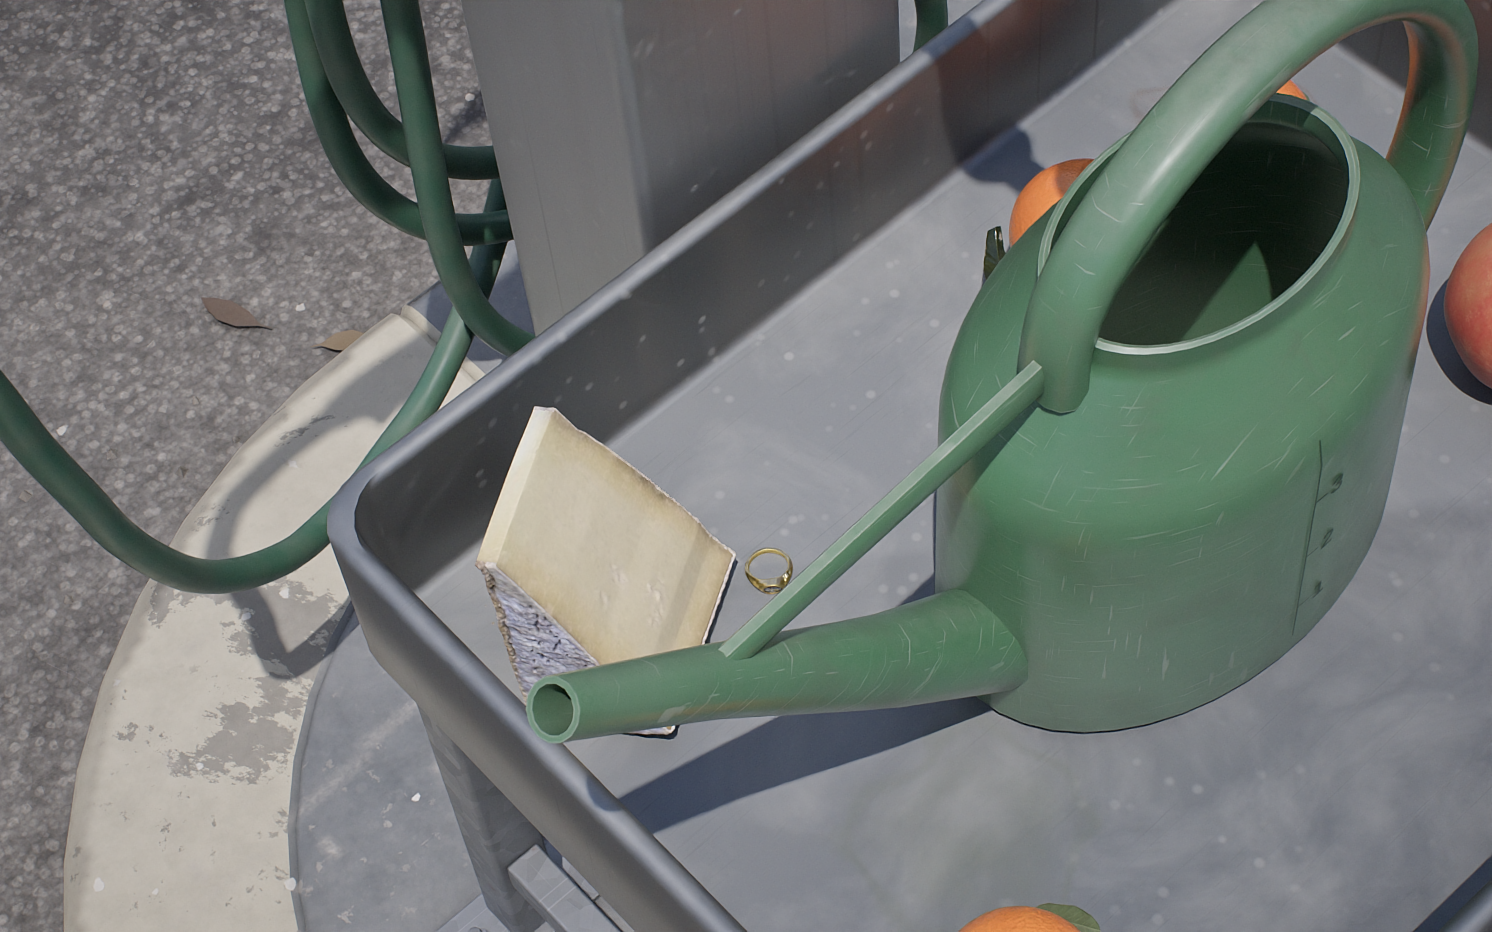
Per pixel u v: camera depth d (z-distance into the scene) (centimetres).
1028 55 128.3
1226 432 99.7
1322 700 113.5
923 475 95.8
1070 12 128.6
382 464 112.4
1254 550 104.7
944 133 127.3
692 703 90.6
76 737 168.1
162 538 175.7
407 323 165.2
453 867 145.0
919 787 112.5
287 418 162.0
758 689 93.8
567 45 113.5
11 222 191.0
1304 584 110.3
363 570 109.7
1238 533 102.9
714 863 111.3
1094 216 94.5
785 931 109.5
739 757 113.9
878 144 123.6
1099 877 109.8
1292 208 114.6
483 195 189.6
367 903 144.2
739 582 118.5
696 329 122.5
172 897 145.3
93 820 148.3
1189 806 111.3
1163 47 133.6
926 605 105.7
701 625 115.4
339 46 125.5
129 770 149.7
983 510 102.5
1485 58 125.0
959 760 113.1
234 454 178.9
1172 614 106.0
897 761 113.3
